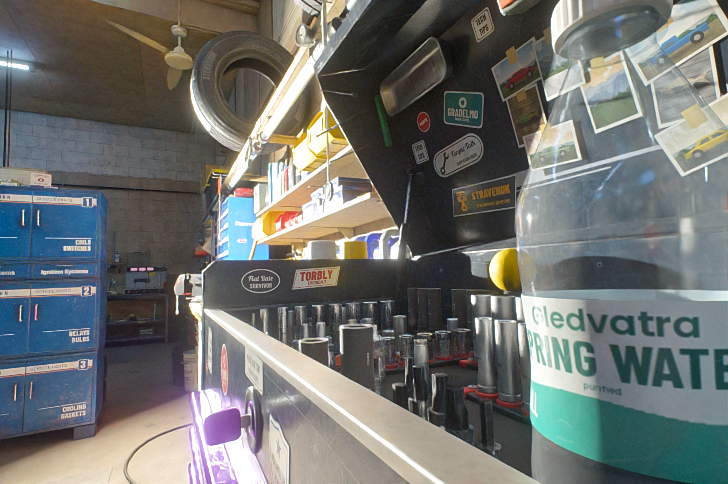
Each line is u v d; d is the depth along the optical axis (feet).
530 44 1.853
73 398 9.050
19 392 8.656
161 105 21.933
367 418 0.445
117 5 12.382
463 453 0.354
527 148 2.037
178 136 25.765
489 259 2.131
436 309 2.283
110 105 21.806
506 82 2.020
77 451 8.434
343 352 0.941
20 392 8.663
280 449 0.729
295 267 2.481
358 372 0.923
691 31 1.368
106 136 23.993
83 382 9.153
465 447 0.366
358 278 2.668
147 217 24.568
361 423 0.433
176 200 25.375
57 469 7.665
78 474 7.427
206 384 2.052
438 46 2.278
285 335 1.766
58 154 22.877
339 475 0.486
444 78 2.226
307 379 0.621
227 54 8.141
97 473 7.431
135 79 19.074
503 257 1.759
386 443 0.382
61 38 15.829
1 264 9.001
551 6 1.732
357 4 2.038
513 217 2.266
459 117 2.368
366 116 2.784
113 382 14.072
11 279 8.758
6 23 14.904
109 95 20.646
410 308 2.494
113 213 23.797
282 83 5.581
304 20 9.523
